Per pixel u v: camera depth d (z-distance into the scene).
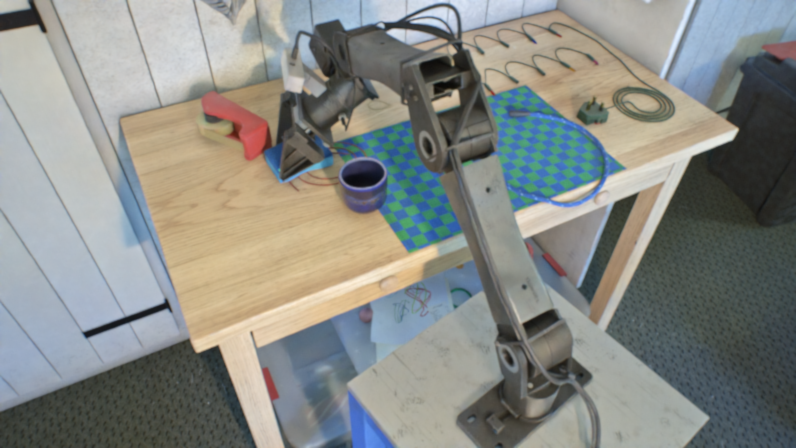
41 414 1.458
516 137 1.070
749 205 2.037
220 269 0.838
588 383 0.775
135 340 1.495
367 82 0.899
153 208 0.921
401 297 1.545
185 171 0.985
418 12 0.832
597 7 1.333
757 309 1.738
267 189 0.958
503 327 0.689
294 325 0.914
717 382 1.565
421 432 0.729
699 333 1.674
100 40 0.990
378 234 0.893
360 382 0.775
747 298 1.766
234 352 0.885
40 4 0.921
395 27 0.792
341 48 0.852
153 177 0.972
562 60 1.268
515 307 0.658
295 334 1.639
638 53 1.271
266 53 1.153
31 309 1.275
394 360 0.799
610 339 0.831
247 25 1.097
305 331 1.647
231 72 1.144
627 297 1.758
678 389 1.548
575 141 1.066
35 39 0.932
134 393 1.504
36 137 1.035
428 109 0.635
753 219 2.006
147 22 1.007
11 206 1.097
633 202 2.052
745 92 1.925
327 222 0.909
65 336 1.373
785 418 1.498
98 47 0.996
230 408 1.481
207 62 1.107
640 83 1.210
